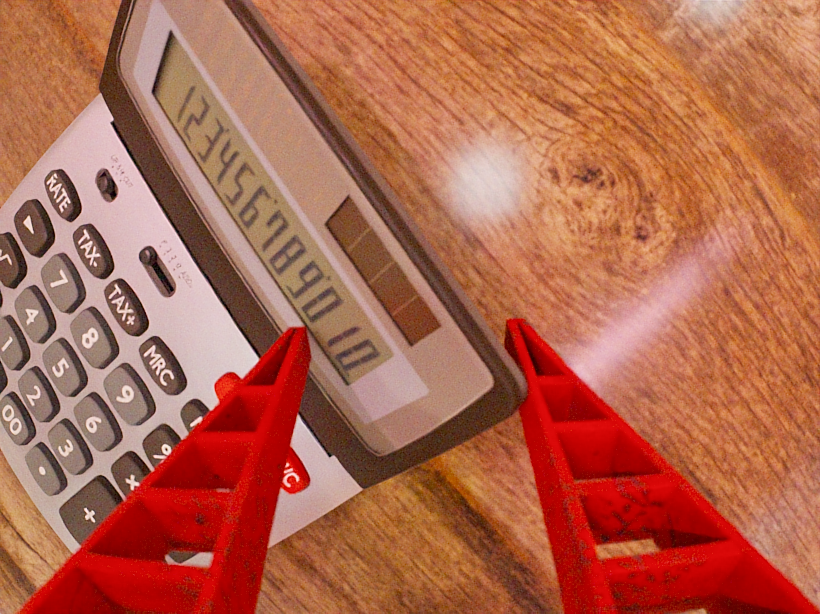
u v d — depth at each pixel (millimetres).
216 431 88
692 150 148
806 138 145
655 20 147
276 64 89
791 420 149
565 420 98
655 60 148
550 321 153
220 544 63
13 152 164
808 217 146
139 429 146
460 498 157
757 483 151
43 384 148
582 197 151
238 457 84
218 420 88
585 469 86
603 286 152
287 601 163
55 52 161
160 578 58
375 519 159
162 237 139
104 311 144
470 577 158
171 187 131
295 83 89
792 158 146
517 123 152
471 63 152
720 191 148
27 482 156
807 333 148
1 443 157
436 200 154
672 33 147
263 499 78
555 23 150
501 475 156
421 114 154
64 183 140
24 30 162
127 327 140
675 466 152
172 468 77
